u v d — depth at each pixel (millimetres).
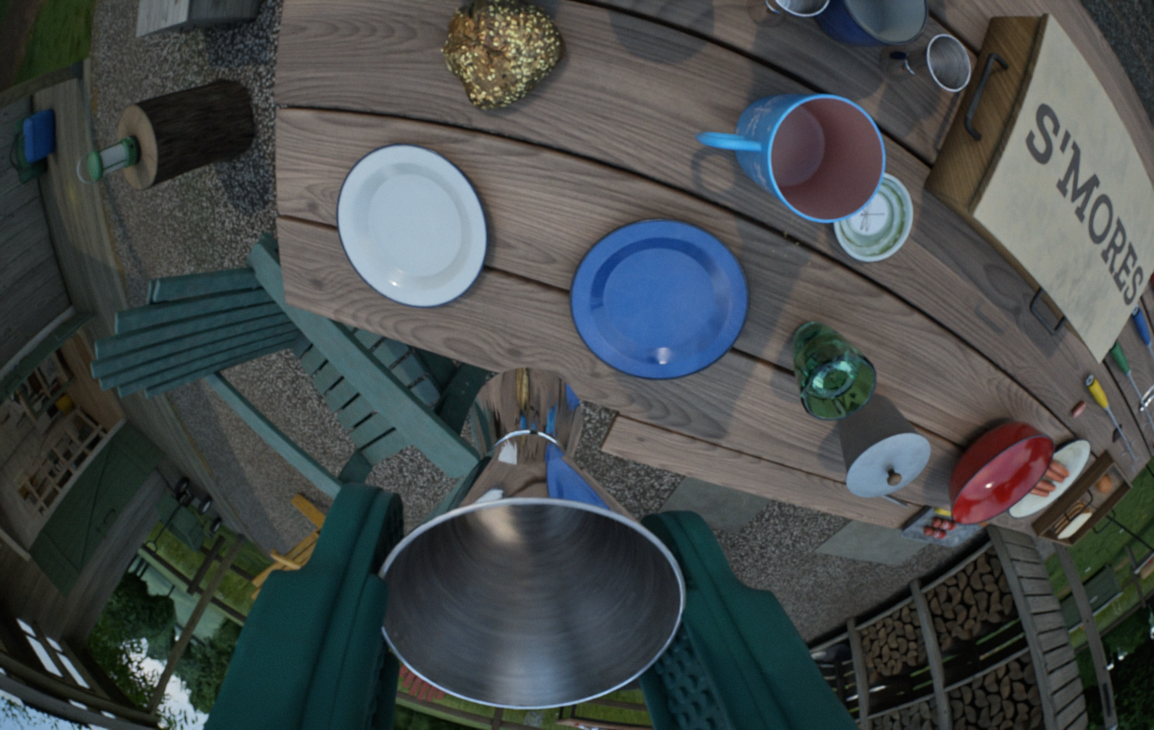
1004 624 1585
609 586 77
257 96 933
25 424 2665
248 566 4966
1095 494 490
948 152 260
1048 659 870
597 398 555
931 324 394
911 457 403
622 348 487
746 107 307
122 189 1161
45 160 947
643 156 355
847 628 2817
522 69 291
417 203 414
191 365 847
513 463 68
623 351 487
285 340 1171
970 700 1251
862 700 2064
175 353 745
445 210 417
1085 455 421
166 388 833
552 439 106
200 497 3493
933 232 328
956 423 474
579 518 96
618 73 308
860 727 1988
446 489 2117
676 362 482
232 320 822
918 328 402
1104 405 343
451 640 66
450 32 283
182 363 813
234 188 1163
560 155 369
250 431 2206
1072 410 392
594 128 345
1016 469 462
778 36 257
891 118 273
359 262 456
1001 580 1471
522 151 369
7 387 1042
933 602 1948
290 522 3038
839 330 430
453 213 418
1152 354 241
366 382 875
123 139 588
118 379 604
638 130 340
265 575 2017
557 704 61
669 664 61
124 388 652
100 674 1761
